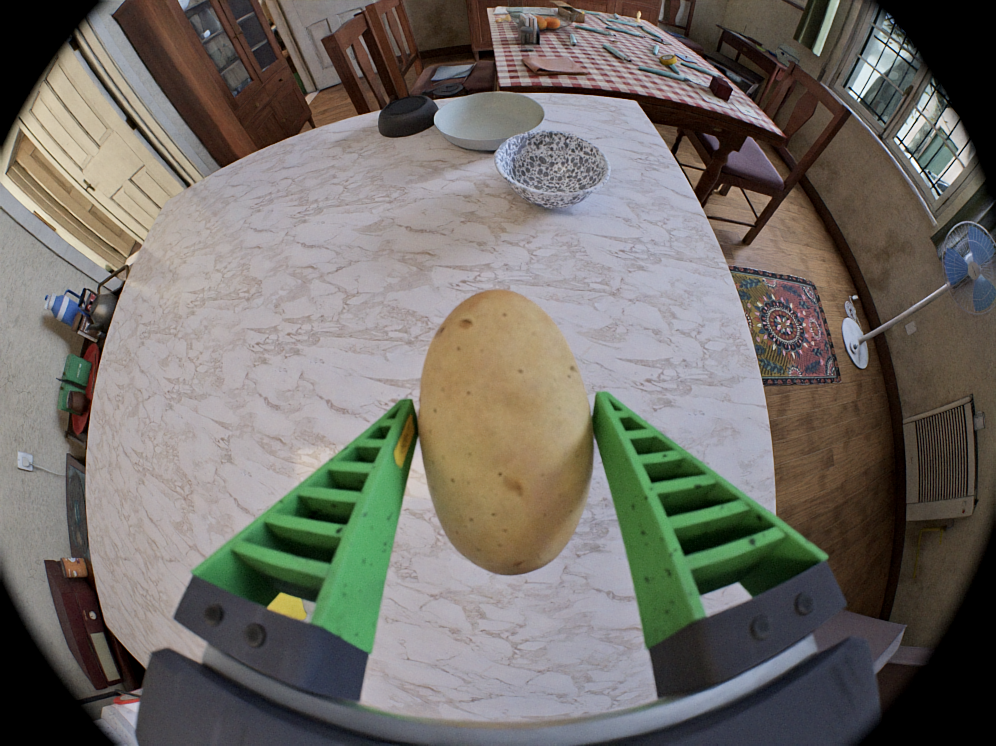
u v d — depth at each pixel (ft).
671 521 0.165
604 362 1.061
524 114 1.523
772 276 3.900
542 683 0.719
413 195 1.381
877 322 3.187
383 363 1.118
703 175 2.928
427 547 0.912
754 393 0.973
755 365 1.006
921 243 1.587
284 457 1.032
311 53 5.807
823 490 2.777
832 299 3.695
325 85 7.146
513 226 1.270
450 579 0.874
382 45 2.732
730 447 0.924
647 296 1.128
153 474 1.030
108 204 3.043
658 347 1.062
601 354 1.070
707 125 2.154
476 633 0.805
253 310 1.258
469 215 1.308
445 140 1.521
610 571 0.843
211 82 2.532
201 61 2.057
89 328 1.587
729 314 1.081
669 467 0.220
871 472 2.624
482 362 0.268
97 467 1.058
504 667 0.754
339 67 1.781
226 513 0.966
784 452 3.076
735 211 4.374
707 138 2.973
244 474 1.017
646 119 1.539
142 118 2.053
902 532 1.785
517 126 1.508
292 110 5.046
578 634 0.778
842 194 3.434
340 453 0.248
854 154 2.600
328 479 0.232
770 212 3.280
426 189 1.387
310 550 0.190
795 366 3.412
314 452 1.032
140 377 1.230
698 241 1.201
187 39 1.496
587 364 1.063
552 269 1.190
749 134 1.826
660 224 1.238
